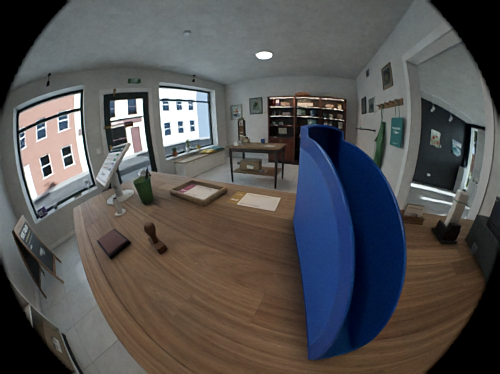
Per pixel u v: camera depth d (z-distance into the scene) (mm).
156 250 264
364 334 75
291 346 109
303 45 1715
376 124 1914
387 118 1458
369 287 108
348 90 2991
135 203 476
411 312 74
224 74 3383
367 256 130
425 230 221
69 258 813
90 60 754
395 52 687
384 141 1649
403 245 76
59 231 944
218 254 279
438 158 2012
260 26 1273
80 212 380
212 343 117
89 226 311
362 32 849
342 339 98
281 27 1264
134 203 476
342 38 1191
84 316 348
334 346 92
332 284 104
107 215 386
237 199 493
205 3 703
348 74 2564
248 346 115
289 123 4120
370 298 99
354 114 3193
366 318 88
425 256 153
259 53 2132
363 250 142
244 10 911
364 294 112
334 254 114
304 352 97
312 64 2491
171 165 3286
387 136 1531
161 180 706
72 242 1078
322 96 3169
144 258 248
